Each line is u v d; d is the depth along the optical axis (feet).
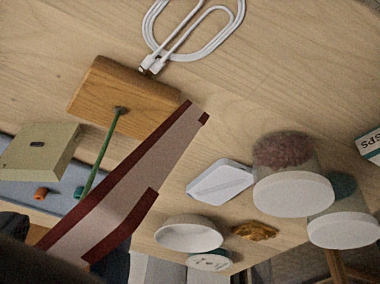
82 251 0.327
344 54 1.121
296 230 1.994
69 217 0.311
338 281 6.135
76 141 1.397
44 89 1.309
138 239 2.202
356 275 6.465
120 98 1.181
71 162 1.590
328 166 1.548
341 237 1.427
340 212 1.363
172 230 2.052
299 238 2.064
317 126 1.368
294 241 2.096
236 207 1.849
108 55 1.178
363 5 1.001
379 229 1.360
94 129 1.459
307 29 1.063
